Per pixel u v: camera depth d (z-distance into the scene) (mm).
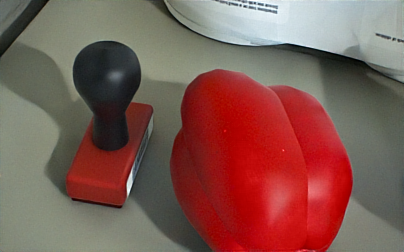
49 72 515
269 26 515
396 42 492
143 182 452
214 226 383
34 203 440
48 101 496
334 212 380
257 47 536
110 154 441
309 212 376
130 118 461
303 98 402
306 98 403
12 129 479
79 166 434
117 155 440
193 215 393
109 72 406
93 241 423
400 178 457
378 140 478
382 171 461
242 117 380
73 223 431
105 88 408
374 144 476
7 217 433
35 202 441
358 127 485
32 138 474
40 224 430
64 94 501
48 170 457
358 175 459
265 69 521
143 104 469
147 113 464
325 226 380
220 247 382
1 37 574
